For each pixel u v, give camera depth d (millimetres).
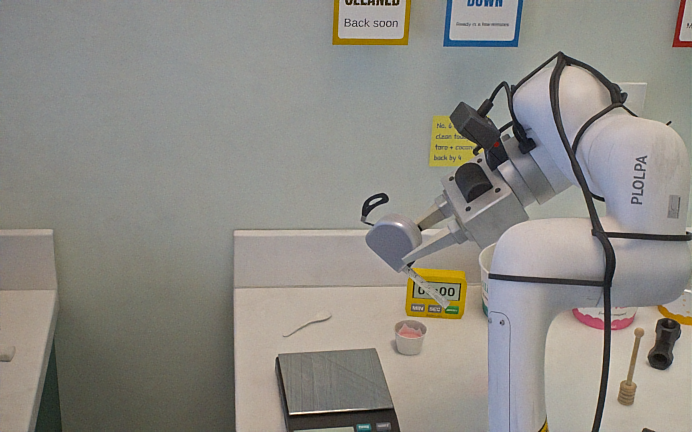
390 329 1652
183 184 1661
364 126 1642
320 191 1684
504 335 1057
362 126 1642
